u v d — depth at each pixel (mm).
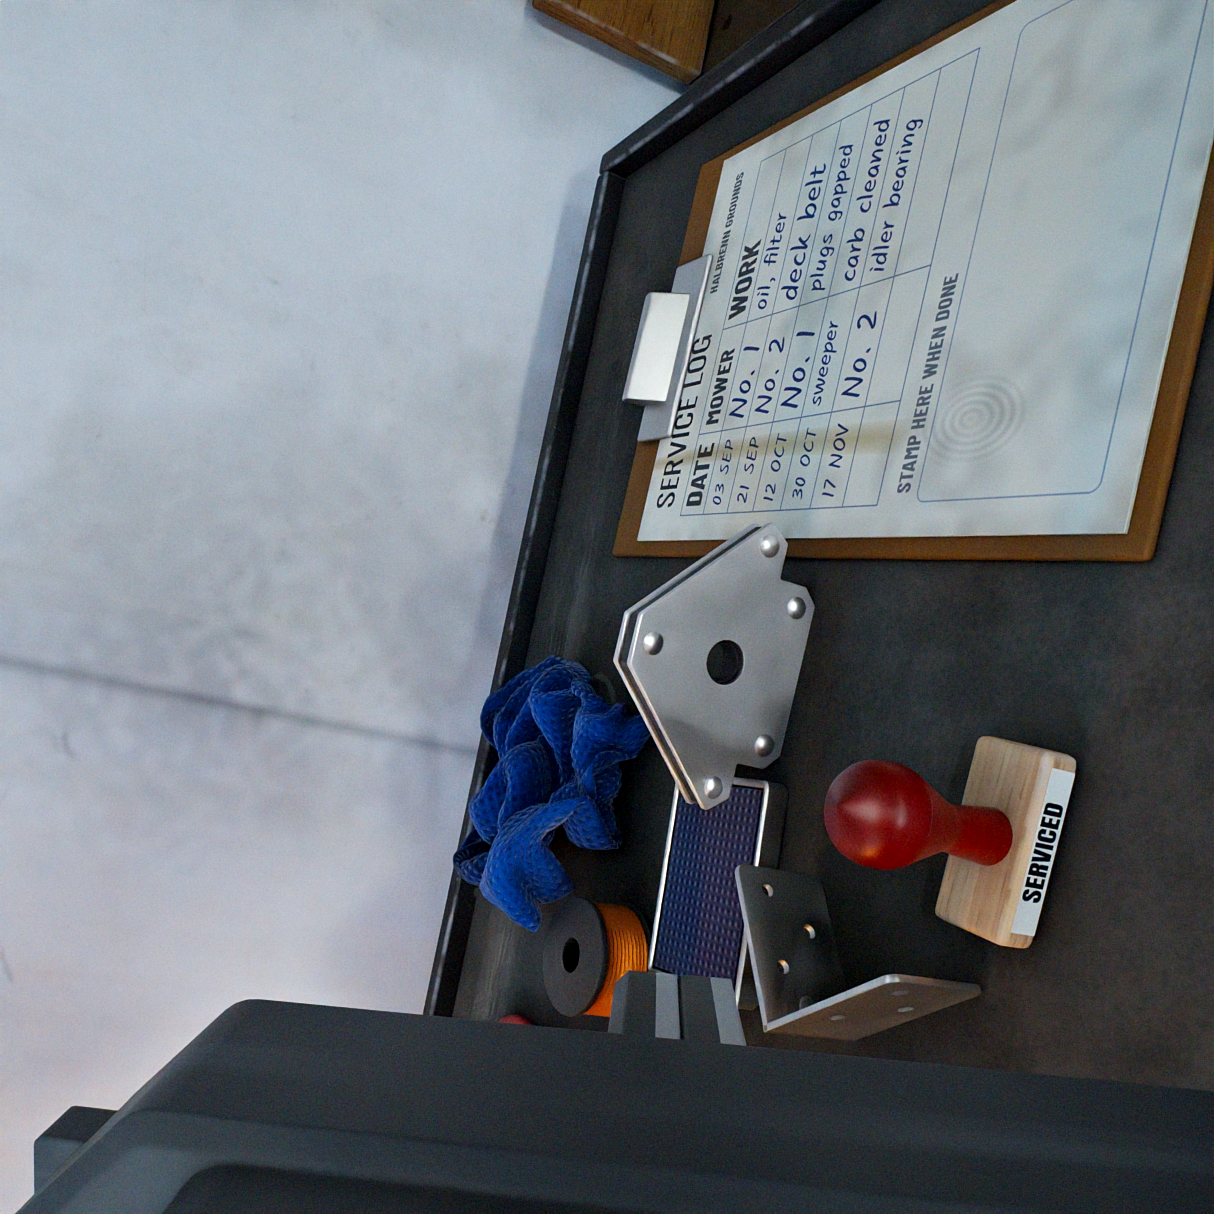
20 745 637
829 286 486
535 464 765
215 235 676
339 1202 80
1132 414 336
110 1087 660
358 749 718
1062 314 368
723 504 523
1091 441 347
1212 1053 282
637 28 755
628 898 532
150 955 668
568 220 772
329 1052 98
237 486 684
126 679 660
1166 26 356
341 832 714
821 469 463
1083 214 370
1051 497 356
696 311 579
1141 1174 82
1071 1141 86
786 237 524
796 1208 79
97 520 651
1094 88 377
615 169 709
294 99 694
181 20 666
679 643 432
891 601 418
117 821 659
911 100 463
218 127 675
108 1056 659
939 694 387
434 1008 672
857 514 437
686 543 547
